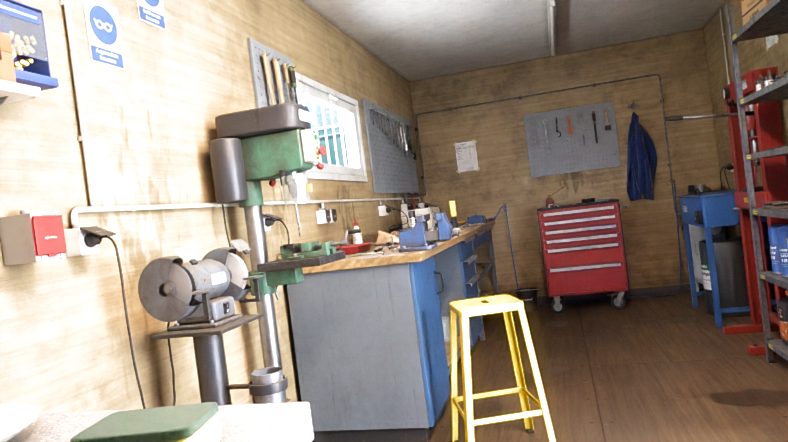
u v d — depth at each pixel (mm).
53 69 1704
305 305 2874
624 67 5715
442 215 2846
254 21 2962
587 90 5808
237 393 2425
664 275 5711
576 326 4785
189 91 2347
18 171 1553
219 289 1871
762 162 3430
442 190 6206
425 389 2747
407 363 2760
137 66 2061
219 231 2437
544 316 5334
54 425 608
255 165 2379
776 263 3175
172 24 2289
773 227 3173
